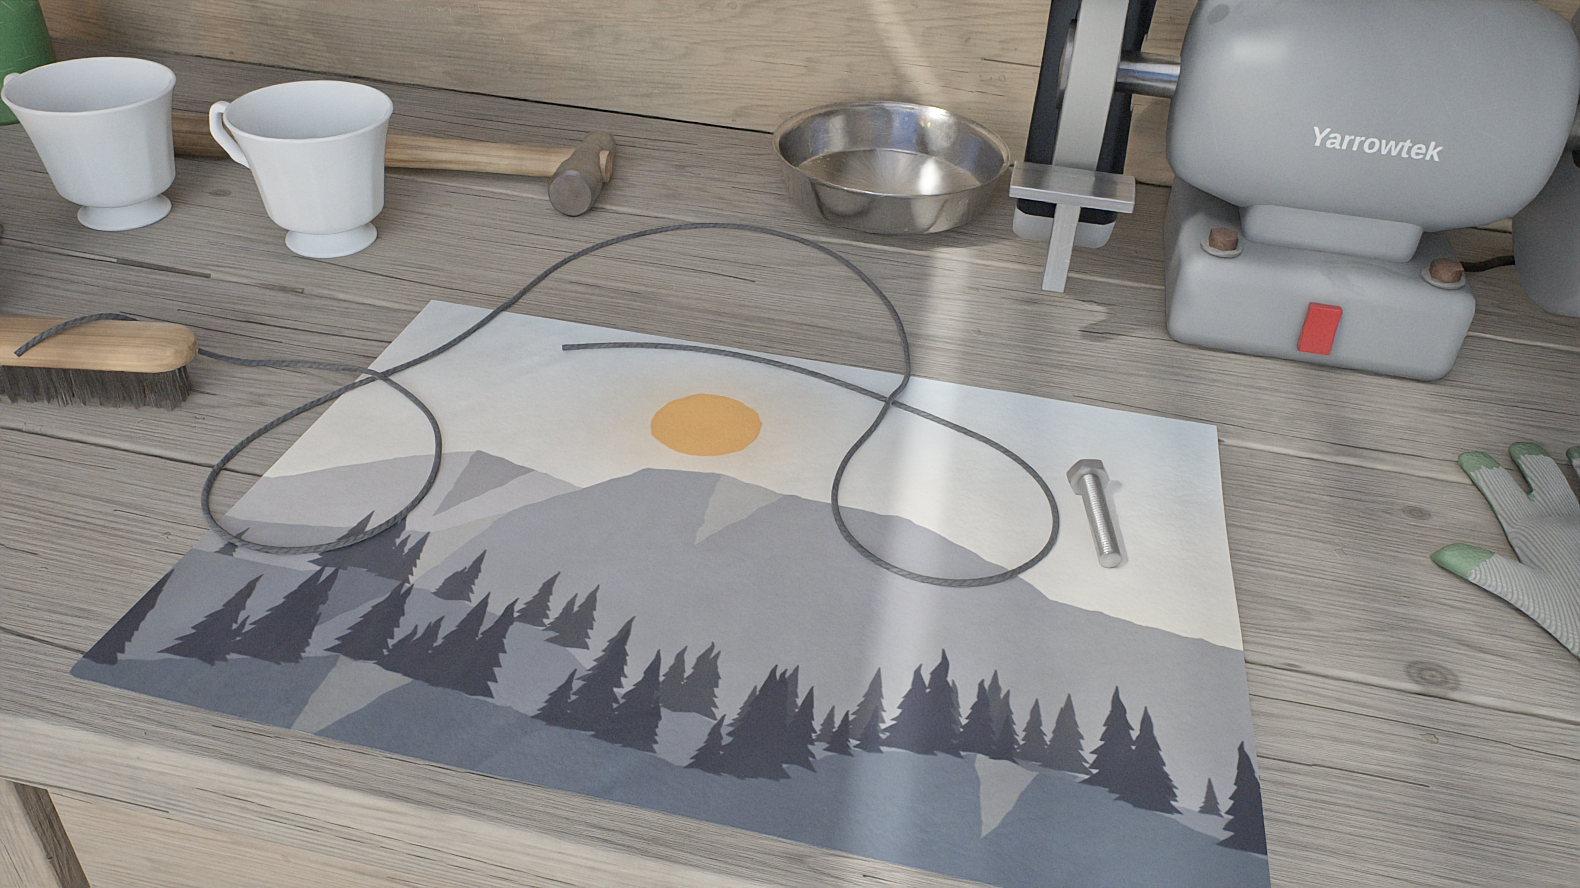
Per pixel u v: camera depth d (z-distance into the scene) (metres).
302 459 0.583
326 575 0.521
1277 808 0.449
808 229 0.798
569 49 0.919
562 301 0.712
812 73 0.889
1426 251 0.689
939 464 0.603
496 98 0.949
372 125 0.697
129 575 0.517
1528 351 0.718
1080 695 0.487
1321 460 0.626
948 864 0.423
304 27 0.957
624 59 0.914
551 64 0.929
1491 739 0.480
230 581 0.516
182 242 0.746
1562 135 0.614
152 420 0.603
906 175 0.843
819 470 0.595
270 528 0.543
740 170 0.866
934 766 0.456
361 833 0.446
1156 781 0.455
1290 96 0.621
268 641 0.490
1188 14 0.812
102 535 0.536
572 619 0.507
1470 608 0.540
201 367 0.641
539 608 0.512
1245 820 0.443
